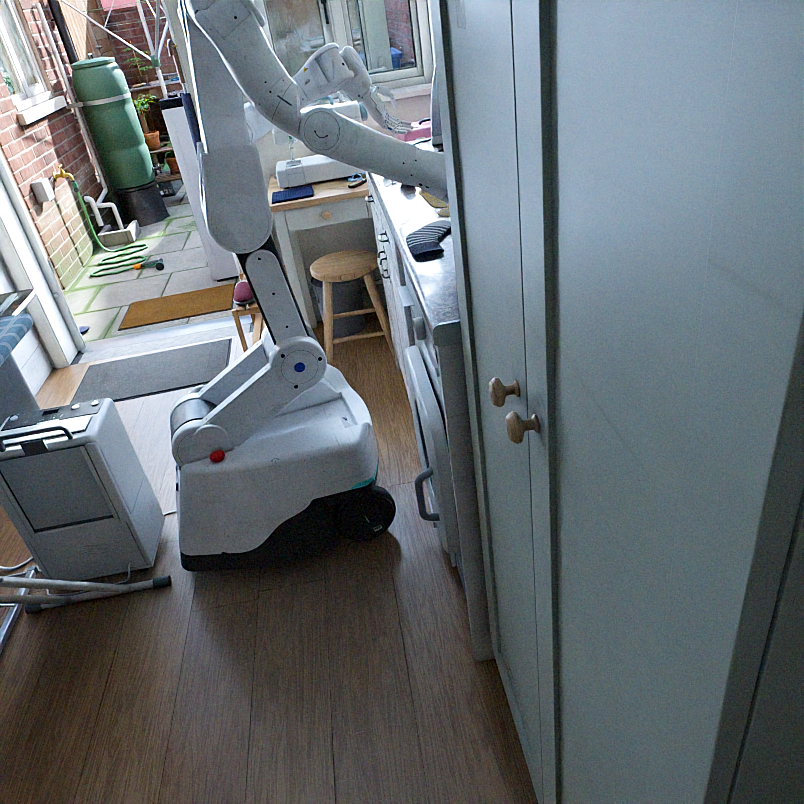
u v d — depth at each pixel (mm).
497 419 969
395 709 1538
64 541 1913
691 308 348
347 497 1868
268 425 2076
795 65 230
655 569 466
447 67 834
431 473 1451
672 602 426
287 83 1290
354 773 1426
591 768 783
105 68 4891
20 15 4550
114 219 5587
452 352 1157
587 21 410
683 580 403
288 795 1406
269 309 1752
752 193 266
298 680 1638
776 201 253
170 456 2548
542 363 633
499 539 1167
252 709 1588
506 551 1114
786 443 282
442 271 1325
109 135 5067
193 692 1651
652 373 411
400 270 1735
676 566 409
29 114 4233
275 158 2984
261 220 1604
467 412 1227
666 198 353
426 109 2959
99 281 4418
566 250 528
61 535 1900
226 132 1504
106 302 4062
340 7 2822
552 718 932
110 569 1989
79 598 1944
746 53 254
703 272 330
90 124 5058
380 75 2999
